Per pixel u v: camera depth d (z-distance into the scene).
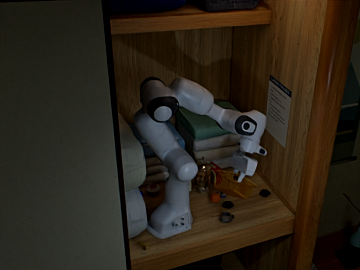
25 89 1.454
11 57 1.391
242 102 2.781
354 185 3.351
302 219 2.407
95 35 1.471
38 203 1.667
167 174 2.605
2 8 1.318
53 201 1.691
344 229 3.548
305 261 2.562
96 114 1.603
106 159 1.706
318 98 2.078
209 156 2.662
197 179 2.520
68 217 1.753
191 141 2.621
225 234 2.330
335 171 3.178
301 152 2.334
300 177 2.390
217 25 2.209
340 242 3.442
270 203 2.564
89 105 1.575
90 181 1.720
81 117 1.583
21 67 1.417
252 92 2.649
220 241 2.302
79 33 1.446
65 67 1.477
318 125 2.120
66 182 1.677
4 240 1.677
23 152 1.550
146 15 2.059
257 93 2.601
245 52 2.625
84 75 1.518
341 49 1.939
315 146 2.174
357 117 3.006
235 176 2.295
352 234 3.242
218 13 2.183
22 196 1.626
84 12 1.423
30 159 1.573
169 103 1.888
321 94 2.053
